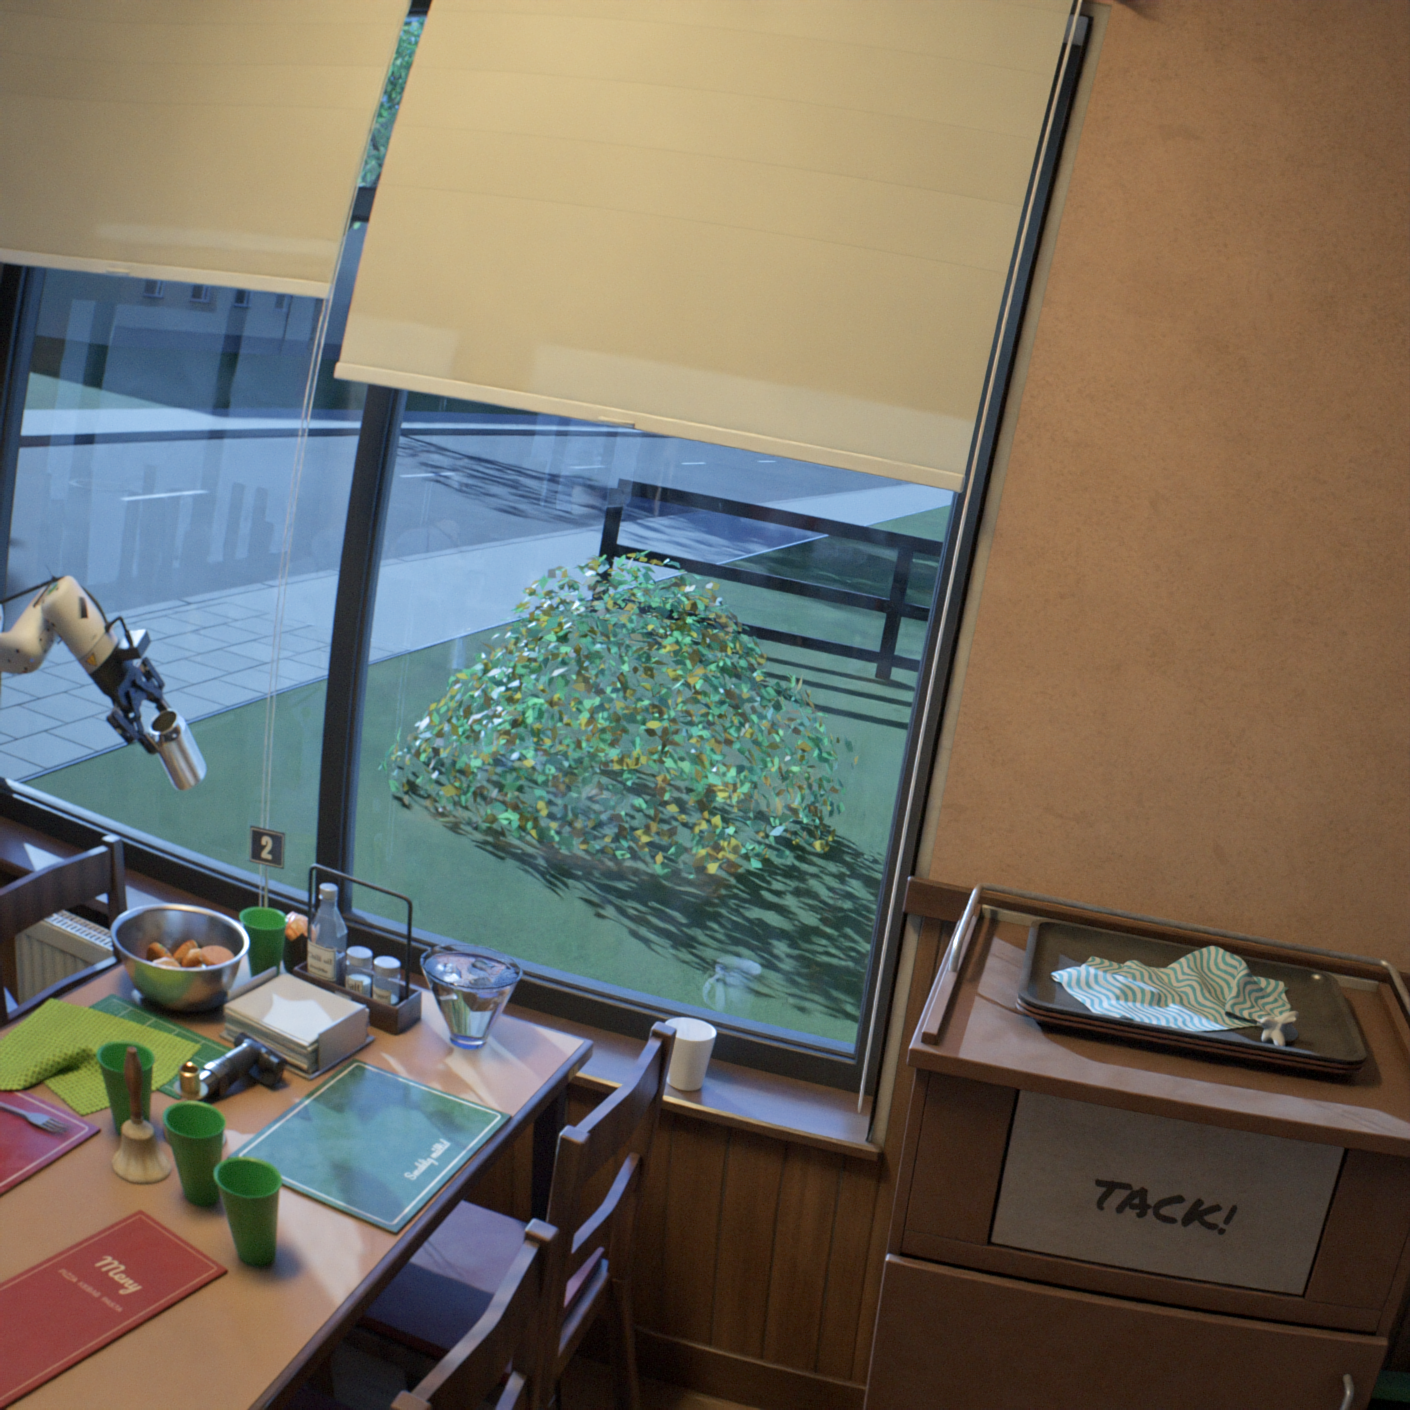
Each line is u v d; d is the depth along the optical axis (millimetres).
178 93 1948
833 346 2066
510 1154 2270
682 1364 2320
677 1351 2315
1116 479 2144
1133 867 2227
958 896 2203
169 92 1946
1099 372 2121
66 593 1593
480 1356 1145
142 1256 1156
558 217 2021
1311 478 2152
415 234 2013
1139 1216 1734
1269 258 2104
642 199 2024
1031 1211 1730
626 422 2041
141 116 1948
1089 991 1921
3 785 2329
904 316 2063
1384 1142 1704
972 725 2189
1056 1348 1735
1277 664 2189
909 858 2380
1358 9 2052
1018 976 1980
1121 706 2192
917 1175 1715
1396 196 2095
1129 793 2211
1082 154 2074
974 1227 1727
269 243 2001
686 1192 2285
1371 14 2053
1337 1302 1757
